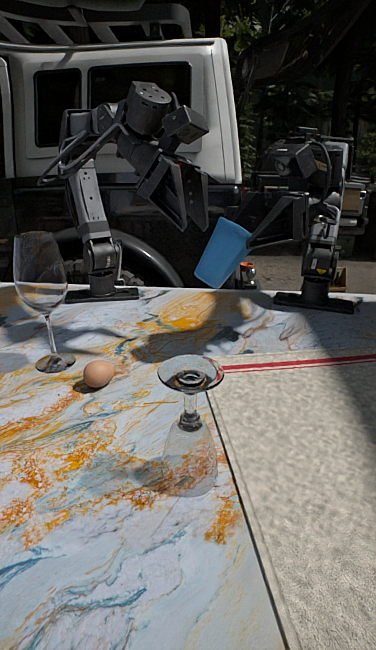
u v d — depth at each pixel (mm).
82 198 824
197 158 1582
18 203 1711
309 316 810
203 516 354
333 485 378
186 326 764
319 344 687
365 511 342
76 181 815
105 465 416
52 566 298
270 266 4536
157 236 1717
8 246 1813
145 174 551
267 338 711
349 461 409
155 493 380
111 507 364
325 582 279
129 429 472
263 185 2841
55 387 561
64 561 304
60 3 1366
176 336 721
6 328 759
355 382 560
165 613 264
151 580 291
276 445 438
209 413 501
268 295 936
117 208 1678
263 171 2878
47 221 1738
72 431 469
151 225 1697
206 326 763
